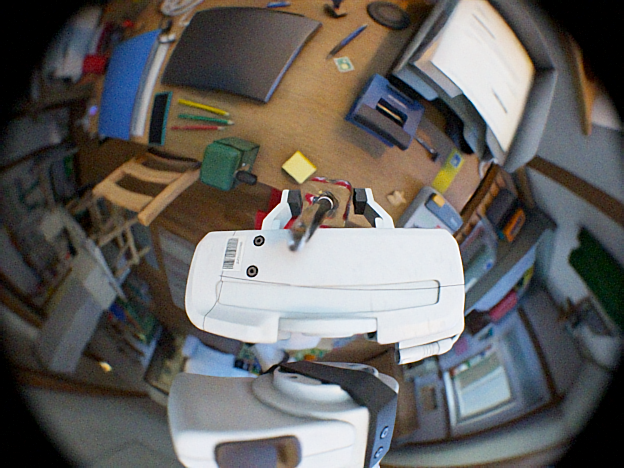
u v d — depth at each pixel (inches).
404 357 3.11
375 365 112.75
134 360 78.20
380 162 12.47
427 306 3.22
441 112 8.66
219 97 9.28
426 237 4.03
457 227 13.31
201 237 54.69
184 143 11.42
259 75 7.91
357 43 6.33
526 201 17.03
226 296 3.87
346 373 2.81
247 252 4.29
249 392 2.44
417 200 13.33
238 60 6.82
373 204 5.10
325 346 56.39
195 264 4.09
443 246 3.85
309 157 12.67
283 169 13.32
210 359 127.54
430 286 3.52
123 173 11.66
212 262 4.23
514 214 18.75
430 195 12.16
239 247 4.36
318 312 3.57
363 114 8.17
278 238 4.39
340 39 6.23
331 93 9.47
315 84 9.07
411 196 13.91
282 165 13.12
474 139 7.43
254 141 11.90
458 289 3.24
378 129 8.71
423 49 2.86
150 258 65.02
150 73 5.34
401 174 12.85
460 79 3.70
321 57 7.51
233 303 3.78
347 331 2.81
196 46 4.88
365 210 5.51
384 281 3.65
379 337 3.09
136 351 88.10
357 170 13.06
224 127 11.00
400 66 5.20
